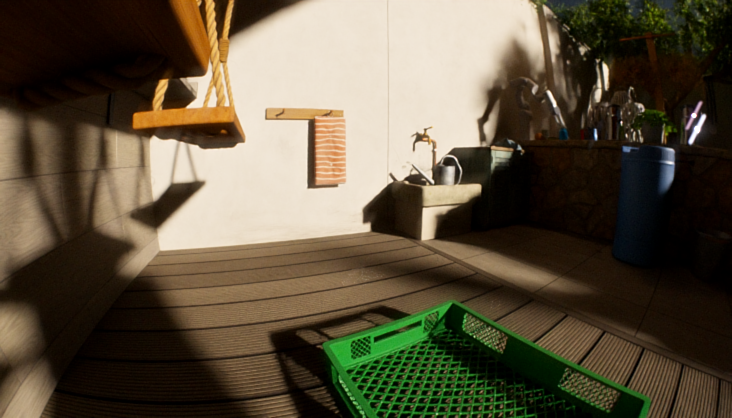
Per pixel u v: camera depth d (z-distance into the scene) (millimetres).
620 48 2472
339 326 751
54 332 276
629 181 999
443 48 1909
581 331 603
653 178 856
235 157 1405
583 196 1587
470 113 2116
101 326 499
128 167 904
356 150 1728
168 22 94
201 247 1377
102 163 659
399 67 1769
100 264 602
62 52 67
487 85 2170
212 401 400
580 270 1035
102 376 325
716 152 618
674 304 551
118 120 762
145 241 1052
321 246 1513
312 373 542
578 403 347
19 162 221
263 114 1437
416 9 1751
